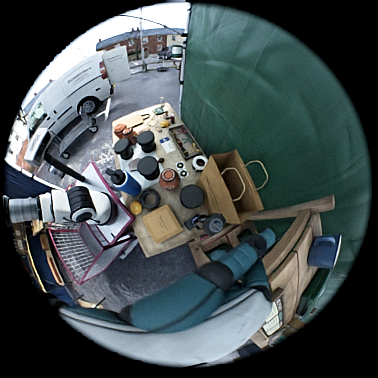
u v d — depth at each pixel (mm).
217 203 412
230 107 453
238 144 544
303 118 156
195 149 690
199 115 770
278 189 397
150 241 507
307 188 238
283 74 110
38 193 434
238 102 378
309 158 202
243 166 347
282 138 280
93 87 1137
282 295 56
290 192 330
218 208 416
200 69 414
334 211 107
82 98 1161
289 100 169
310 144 175
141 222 534
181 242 522
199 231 548
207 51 261
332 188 119
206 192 503
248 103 334
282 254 112
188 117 951
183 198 478
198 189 496
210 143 812
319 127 112
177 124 769
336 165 89
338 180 88
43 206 95
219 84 400
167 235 471
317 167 175
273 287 77
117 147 531
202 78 463
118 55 774
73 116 1380
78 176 410
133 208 519
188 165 662
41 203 89
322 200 113
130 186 441
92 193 346
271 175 414
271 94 212
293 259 93
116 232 411
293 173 293
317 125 116
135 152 661
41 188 465
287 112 205
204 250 412
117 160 633
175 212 570
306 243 102
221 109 518
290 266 89
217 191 381
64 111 993
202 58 331
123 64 1132
